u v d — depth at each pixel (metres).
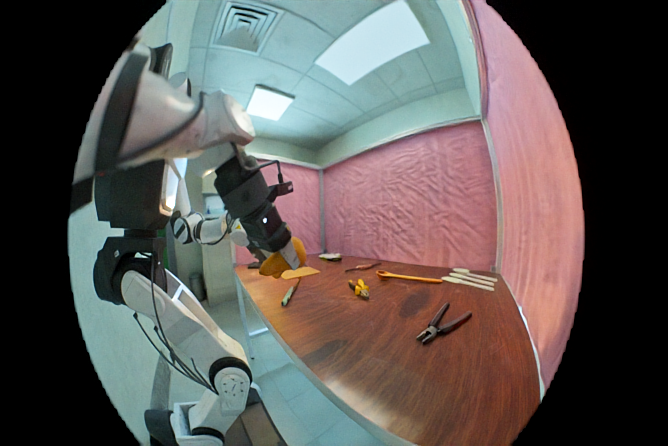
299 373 0.952
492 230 0.512
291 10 0.571
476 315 0.271
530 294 0.139
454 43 0.544
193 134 0.108
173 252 1.681
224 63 0.941
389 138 0.923
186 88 0.236
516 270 0.259
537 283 0.111
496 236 0.491
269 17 0.601
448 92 1.272
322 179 1.517
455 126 0.596
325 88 1.678
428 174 0.780
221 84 1.219
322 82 1.567
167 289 0.307
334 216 1.440
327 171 1.481
